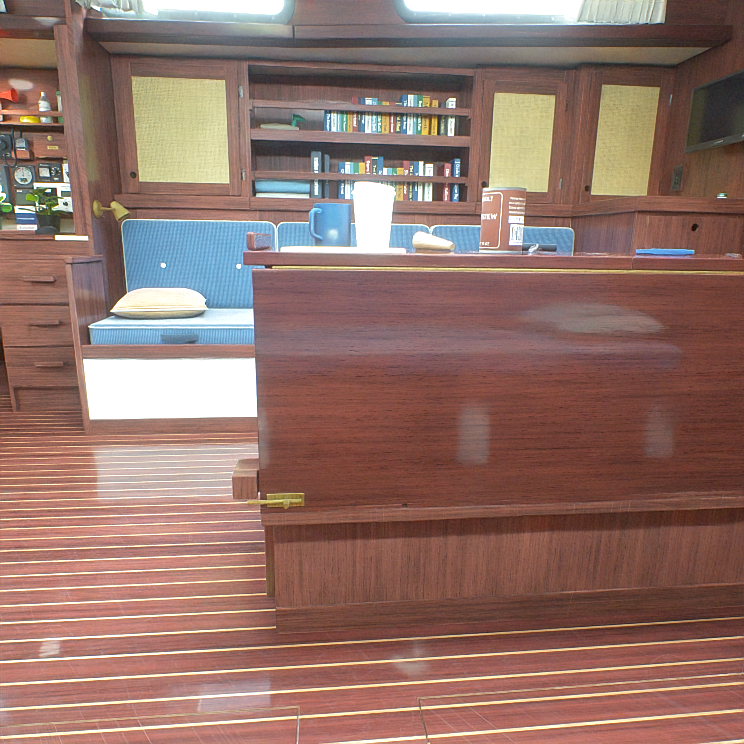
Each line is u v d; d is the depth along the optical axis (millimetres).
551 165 2717
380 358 887
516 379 920
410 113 2616
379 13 2296
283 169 2844
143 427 2154
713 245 2202
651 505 1007
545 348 912
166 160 2538
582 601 1126
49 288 2266
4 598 1160
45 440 2061
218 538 1409
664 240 2176
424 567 1075
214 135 2534
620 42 2325
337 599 1072
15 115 2657
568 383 931
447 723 878
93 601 1157
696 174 2517
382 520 957
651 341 929
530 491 973
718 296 922
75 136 2159
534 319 898
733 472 1008
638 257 919
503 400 926
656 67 2628
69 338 2322
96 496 1625
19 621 1092
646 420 964
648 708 911
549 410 940
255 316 850
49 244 2240
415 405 912
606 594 1128
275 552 1034
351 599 1075
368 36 2252
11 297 2259
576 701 924
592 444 964
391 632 1081
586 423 953
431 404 915
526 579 1106
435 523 1054
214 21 2268
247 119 2542
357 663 1000
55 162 2725
